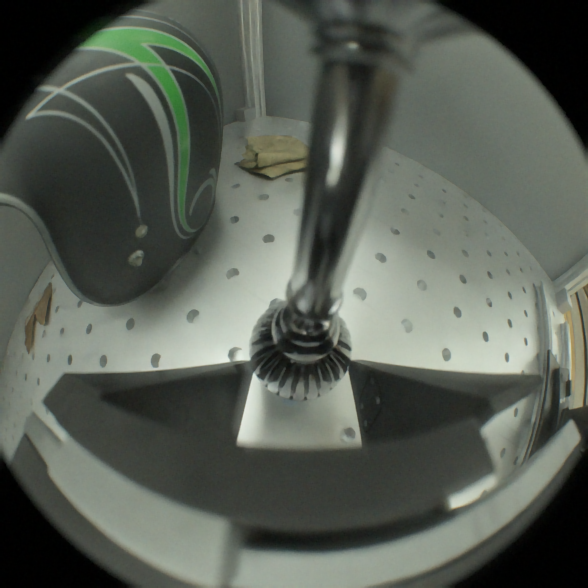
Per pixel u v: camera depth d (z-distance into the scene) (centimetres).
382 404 5.6
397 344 14.1
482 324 14.7
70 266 6.6
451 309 15.5
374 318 15.1
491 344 13.7
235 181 23.1
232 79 26.7
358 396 8.6
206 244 18.2
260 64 24.7
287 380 7.8
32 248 13.7
